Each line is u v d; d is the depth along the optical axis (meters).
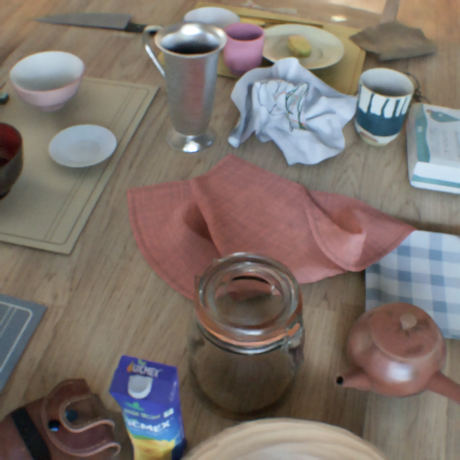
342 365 0.707
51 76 0.992
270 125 0.967
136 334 0.713
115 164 0.894
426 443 0.649
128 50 1.106
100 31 1.146
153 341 0.709
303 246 0.808
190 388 0.674
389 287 0.778
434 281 0.791
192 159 0.918
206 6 1.227
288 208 0.855
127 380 0.493
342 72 1.097
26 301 0.725
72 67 0.982
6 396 0.646
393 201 0.892
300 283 0.771
